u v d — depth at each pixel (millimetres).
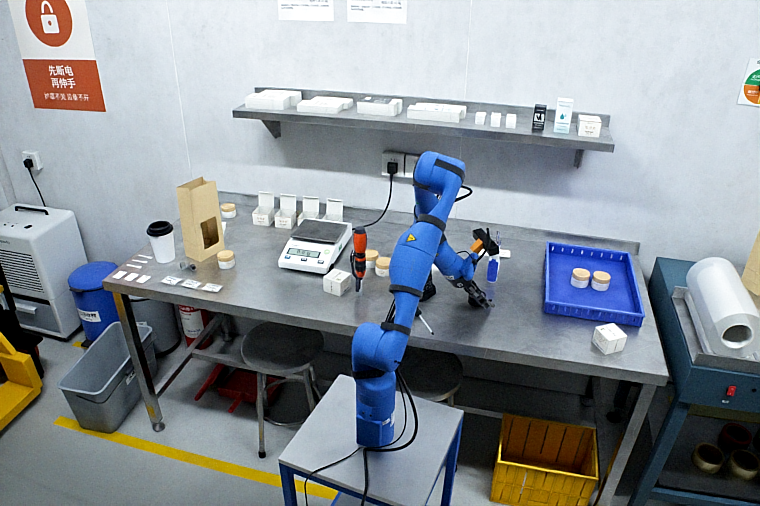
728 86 1684
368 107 1912
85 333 2713
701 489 1702
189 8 2037
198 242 1939
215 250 2022
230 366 2609
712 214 1899
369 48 1943
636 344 1578
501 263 1974
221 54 2097
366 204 2258
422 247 1222
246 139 2254
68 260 2643
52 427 2245
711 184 1850
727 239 1927
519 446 2107
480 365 2511
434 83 1946
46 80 2365
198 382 2510
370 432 1309
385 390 1245
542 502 1908
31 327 2732
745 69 1645
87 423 2214
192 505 1948
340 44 1962
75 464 2085
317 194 2295
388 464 1295
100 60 2247
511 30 1788
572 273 1832
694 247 1977
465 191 2118
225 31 2047
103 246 2778
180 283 1854
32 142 2568
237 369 2582
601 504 1792
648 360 1516
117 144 2438
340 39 1953
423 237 1225
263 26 2000
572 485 1830
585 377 2392
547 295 1715
